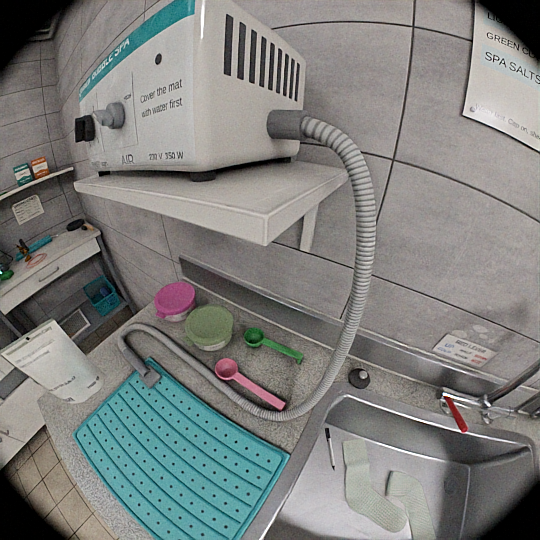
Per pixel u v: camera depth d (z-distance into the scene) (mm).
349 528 255
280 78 151
